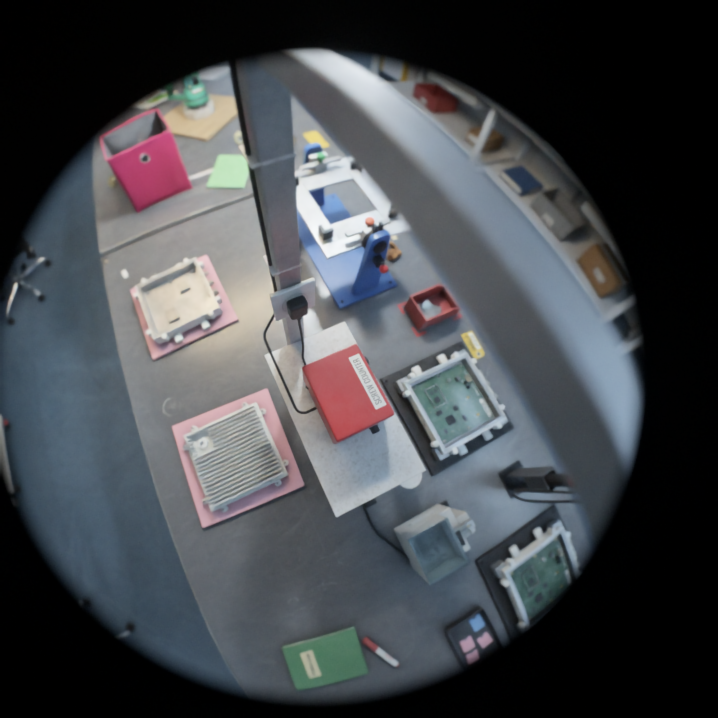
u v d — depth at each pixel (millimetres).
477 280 96
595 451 74
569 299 78
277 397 917
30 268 1945
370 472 610
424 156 95
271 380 933
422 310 1003
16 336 1897
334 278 1041
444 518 687
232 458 830
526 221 87
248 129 247
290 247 401
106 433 1699
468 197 89
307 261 1075
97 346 1875
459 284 105
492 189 91
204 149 1283
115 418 1729
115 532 1527
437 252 109
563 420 83
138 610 1398
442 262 109
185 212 1149
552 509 806
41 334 1901
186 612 1411
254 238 1106
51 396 1762
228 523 803
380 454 621
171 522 799
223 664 1326
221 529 798
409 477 607
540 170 2184
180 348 963
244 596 744
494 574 748
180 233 1114
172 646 1343
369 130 110
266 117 228
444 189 91
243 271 1058
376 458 618
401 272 1066
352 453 621
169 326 959
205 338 975
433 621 726
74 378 1803
